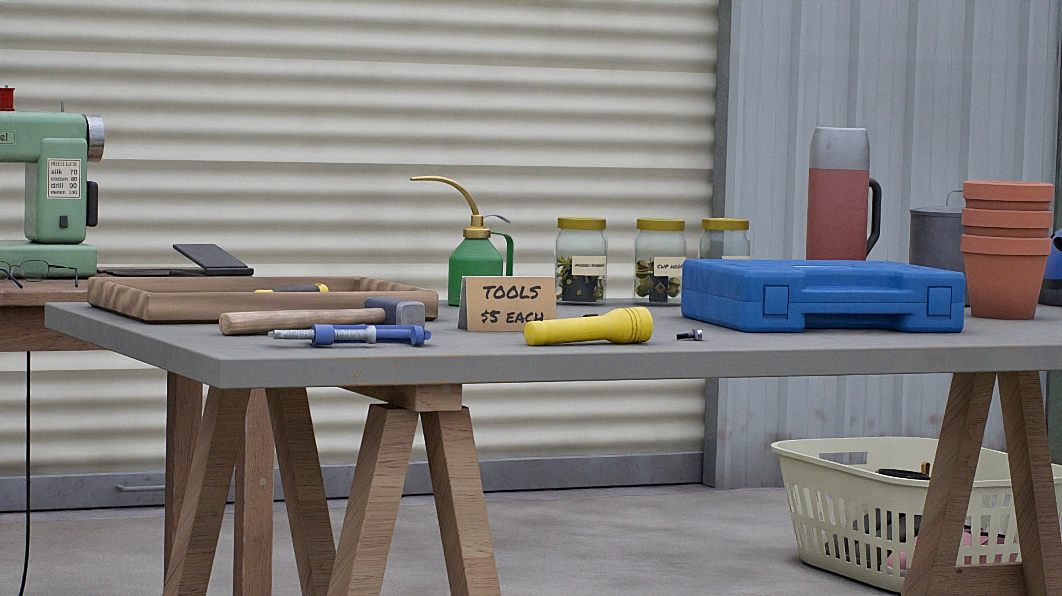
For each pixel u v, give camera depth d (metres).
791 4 7.177
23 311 4.334
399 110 6.815
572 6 7.009
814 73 7.227
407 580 5.707
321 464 6.817
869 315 3.525
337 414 6.813
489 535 3.125
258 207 6.683
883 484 5.635
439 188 6.878
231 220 6.640
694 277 3.588
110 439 6.569
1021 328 3.612
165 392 6.606
